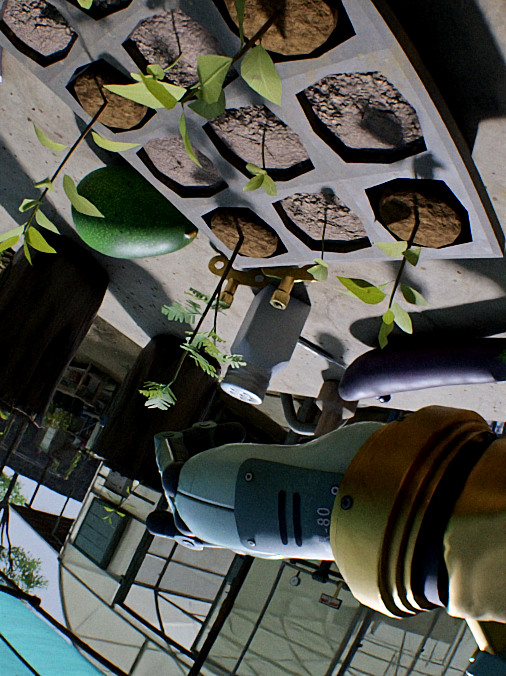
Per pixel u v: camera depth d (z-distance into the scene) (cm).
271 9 14.7
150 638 314.2
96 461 863.3
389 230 23.9
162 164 27.1
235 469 17.0
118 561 377.8
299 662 243.4
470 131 21.7
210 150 23.8
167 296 59.2
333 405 59.4
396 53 14.6
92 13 18.0
